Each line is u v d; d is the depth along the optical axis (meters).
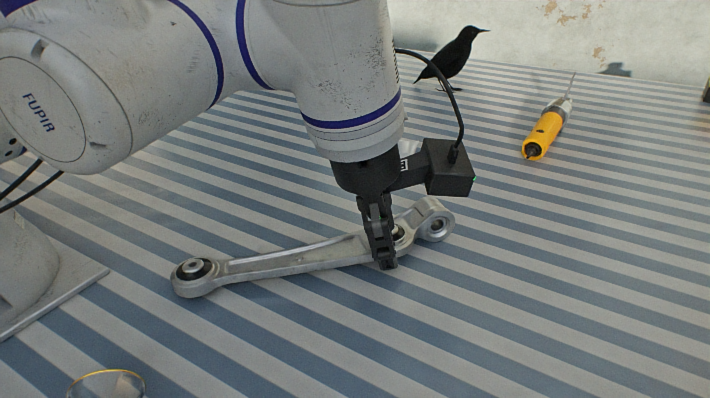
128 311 0.524
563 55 1.488
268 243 0.619
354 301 0.526
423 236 0.599
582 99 1.012
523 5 1.474
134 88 0.303
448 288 0.540
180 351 0.475
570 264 0.569
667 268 0.559
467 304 0.518
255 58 0.392
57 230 0.658
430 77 1.082
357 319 0.504
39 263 0.537
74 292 0.545
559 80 1.117
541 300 0.520
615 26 1.382
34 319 0.514
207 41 0.364
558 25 1.454
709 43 1.297
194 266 0.528
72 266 0.577
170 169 0.798
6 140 0.494
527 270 0.562
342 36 0.360
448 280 0.551
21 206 0.712
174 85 0.334
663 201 0.677
